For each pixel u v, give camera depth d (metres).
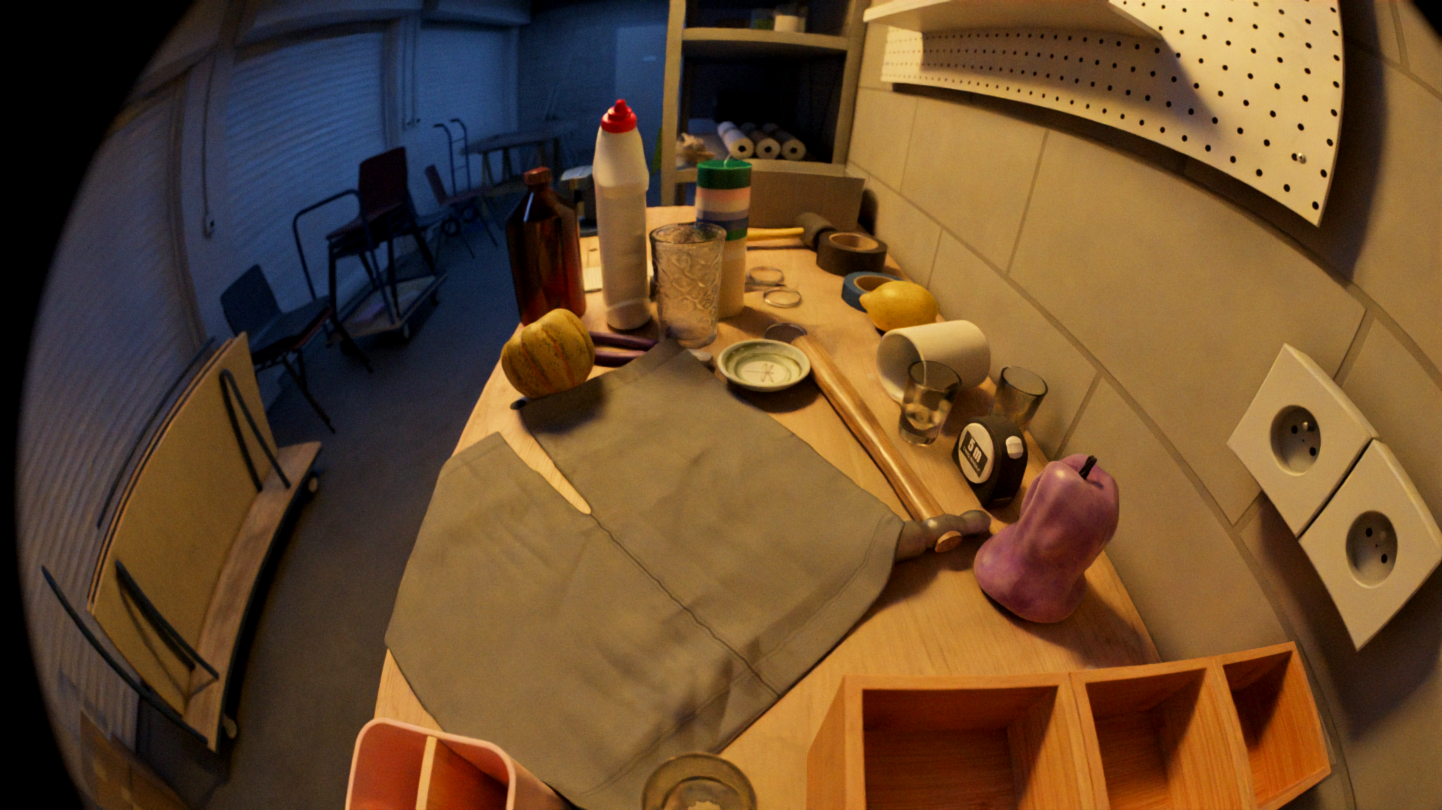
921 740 0.220
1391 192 0.078
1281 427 0.208
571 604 0.325
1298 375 0.179
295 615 1.025
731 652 0.312
